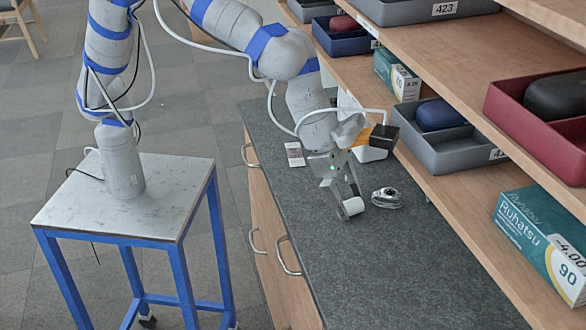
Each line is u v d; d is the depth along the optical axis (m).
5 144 3.096
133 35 0.945
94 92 1.045
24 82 3.808
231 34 0.779
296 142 1.455
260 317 2.006
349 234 1.142
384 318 0.953
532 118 0.533
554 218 0.617
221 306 1.811
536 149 0.535
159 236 1.164
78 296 1.407
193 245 2.345
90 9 0.867
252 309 2.039
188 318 1.340
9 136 3.172
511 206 0.643
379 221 1.176
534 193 0.657
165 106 3.452
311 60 0.808
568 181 0.498
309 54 0.804
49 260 1.289
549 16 0.478
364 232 1.147
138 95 3.594
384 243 1.117
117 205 1.259
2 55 4.246
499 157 0.791
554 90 0.571
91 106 1.084
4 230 2.454
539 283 0.600
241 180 2.748
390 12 0.850
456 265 1.059
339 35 1.203
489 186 0.754
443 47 0.795
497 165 0.797
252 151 1.627
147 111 3.400
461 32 0.845
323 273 1.048
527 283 0.600
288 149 1.423
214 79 3.782
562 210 0.628
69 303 1.397
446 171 0.775
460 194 0.740
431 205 1.219
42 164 2.911
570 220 0.613
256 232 1.914
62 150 3.028
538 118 0.527
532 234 0.612
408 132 0.827
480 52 0.776
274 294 1.716
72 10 5.177
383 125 0.788
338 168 0.860
